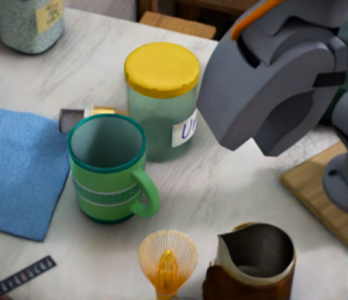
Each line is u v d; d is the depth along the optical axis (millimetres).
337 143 958
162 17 1861
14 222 869
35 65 1072
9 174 923
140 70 869
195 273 832
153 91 850
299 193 900
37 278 821
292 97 625
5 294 805
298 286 823
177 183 923
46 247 851
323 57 569
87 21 1147
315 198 893
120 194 829
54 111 1006
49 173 925
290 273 727
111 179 804
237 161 951
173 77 862
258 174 937
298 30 560
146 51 894
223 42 623
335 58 575
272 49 568
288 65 562
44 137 968
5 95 1026
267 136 639
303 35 565
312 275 833
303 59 563
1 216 875
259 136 649
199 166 944
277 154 640
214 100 619
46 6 1036
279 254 790
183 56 889
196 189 918
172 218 885
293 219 889
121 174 803
